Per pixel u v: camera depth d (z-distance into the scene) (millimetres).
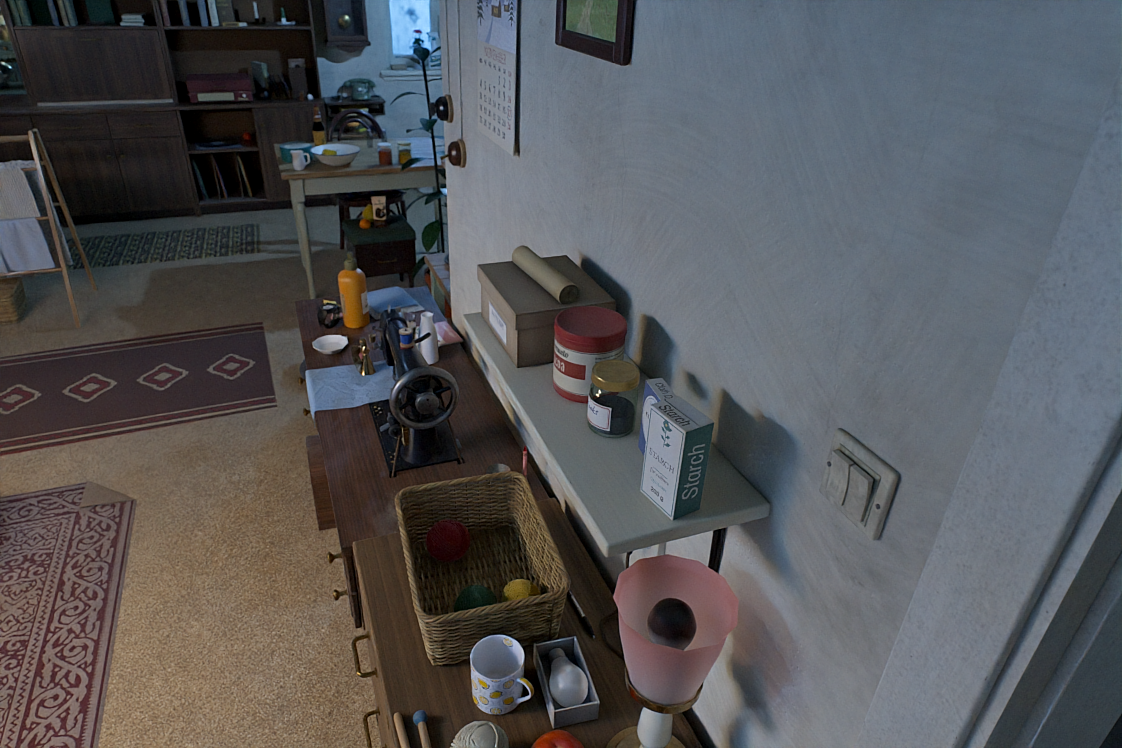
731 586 967
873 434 682
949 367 591
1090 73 459
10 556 2430
